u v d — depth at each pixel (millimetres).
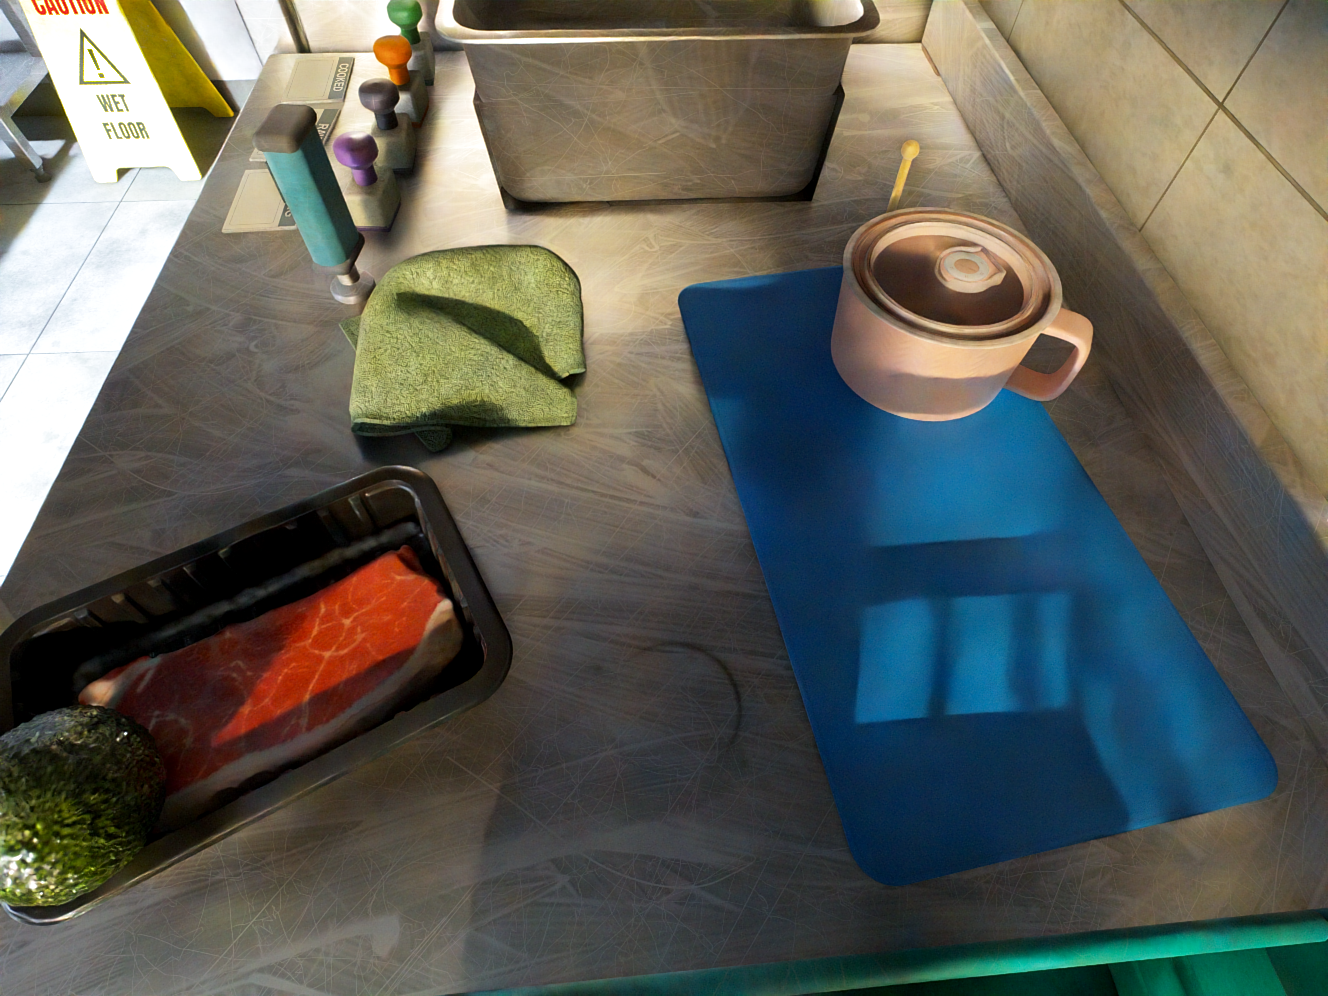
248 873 344
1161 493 476
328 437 493
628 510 463
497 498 467
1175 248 508
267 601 421
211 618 416
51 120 2270
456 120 722
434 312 510
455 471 479
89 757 284
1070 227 569
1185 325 465
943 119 736
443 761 375
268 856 348
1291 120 417
